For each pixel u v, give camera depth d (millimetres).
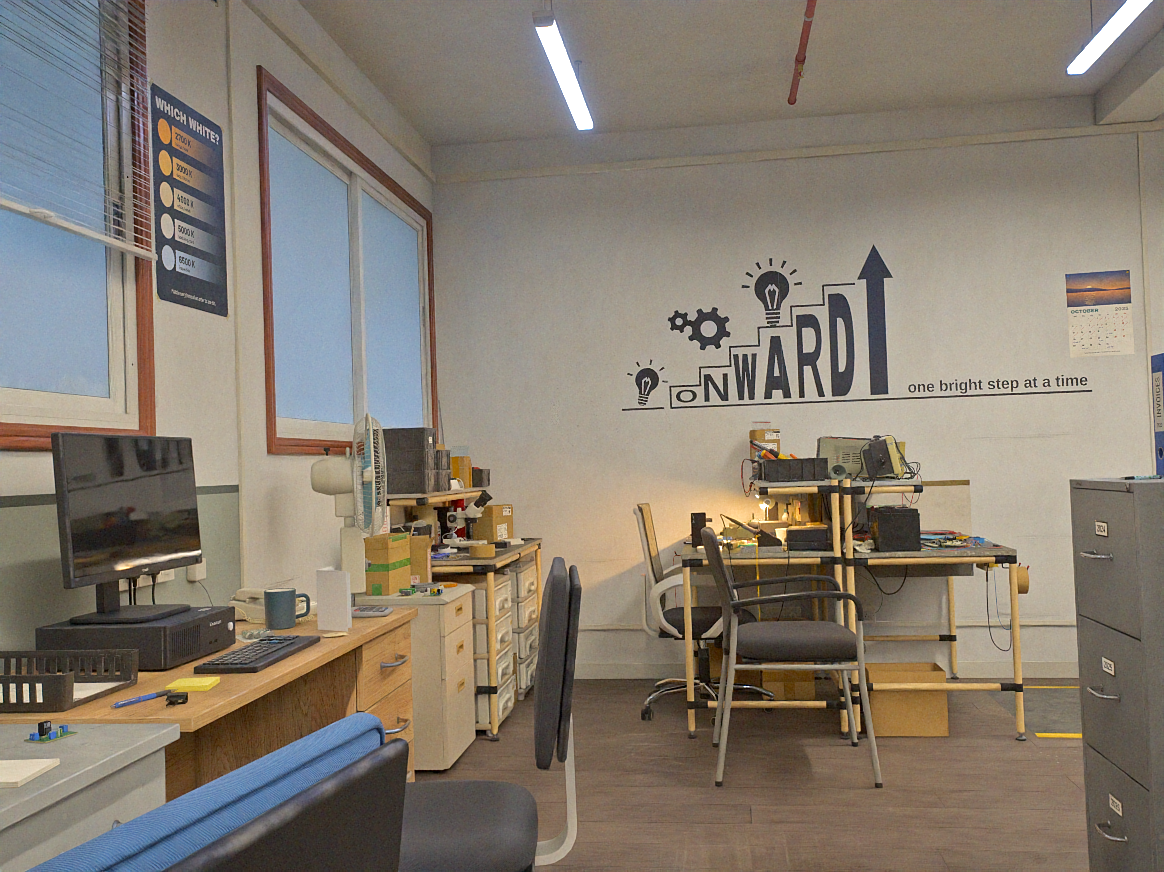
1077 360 5301
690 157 5559
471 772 3942
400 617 2850
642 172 5623
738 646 3781
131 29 2799
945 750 4038
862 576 5407
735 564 4314
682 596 5544
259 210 3561
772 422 5500
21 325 2365
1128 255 5279
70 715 1774
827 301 5475
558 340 5665
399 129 5212
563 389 5655
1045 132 5318
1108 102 5141
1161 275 5256
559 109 5254
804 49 4335
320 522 3996
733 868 2937
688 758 4033
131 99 2795
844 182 5477
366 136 4704
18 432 2274
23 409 2322
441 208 5770
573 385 5648
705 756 4053
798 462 4315
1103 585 2616
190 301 3066
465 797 2219
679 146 5599
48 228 2474
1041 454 5314
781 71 4845
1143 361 5259
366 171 4679
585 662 5607
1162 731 2366
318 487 3389
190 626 2232
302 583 3806
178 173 3026
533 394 5677
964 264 5386
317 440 3964
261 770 725
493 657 4386
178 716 1736
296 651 2303
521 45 4447
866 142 5466
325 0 3971
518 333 5696
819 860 2976
